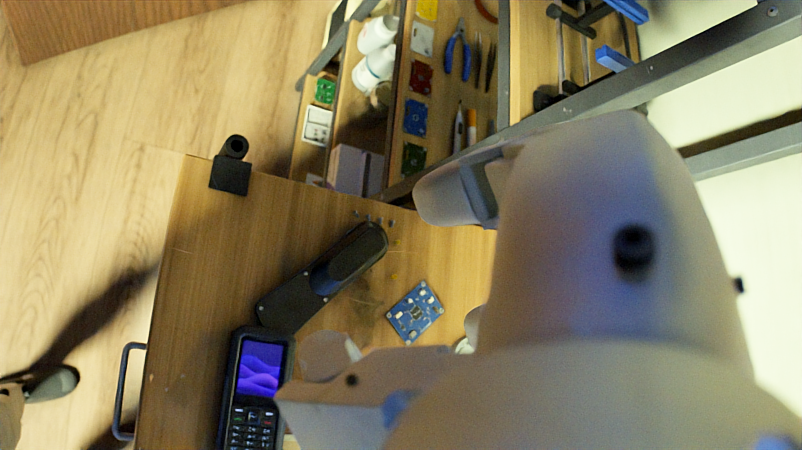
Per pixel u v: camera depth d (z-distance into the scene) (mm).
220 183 496
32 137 1093
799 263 468
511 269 77
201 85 1348
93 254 1121
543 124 499
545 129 159
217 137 1344
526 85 556
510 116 553
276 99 1457
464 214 180
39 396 955
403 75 826
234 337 458
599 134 95
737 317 63
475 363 54
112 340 1102
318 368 117
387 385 96
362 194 1026
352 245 526
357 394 97
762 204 519
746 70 564
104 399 1062
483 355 68
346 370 111
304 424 106
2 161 1045
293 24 1537
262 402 453
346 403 95
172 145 1275
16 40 991
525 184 92
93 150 1167
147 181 1224
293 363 471
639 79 403
